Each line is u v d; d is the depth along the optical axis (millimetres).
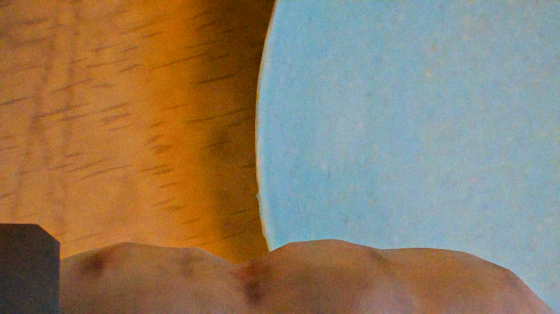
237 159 232
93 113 224
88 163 225
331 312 81
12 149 221
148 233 229
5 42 218
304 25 215
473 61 236
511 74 238
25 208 223
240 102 230
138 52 224
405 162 236
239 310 81
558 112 242
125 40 223
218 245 233
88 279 83
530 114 240
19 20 218
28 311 62
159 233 230
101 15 221
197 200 231
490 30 236
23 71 219
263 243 235
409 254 89
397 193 236
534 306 85
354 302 81
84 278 83
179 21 225
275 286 83
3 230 71
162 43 225
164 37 225
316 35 219
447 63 235
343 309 81
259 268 86
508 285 86
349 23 224
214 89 229
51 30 220
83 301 81
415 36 232
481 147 239
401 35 232
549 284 247
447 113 236
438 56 234
